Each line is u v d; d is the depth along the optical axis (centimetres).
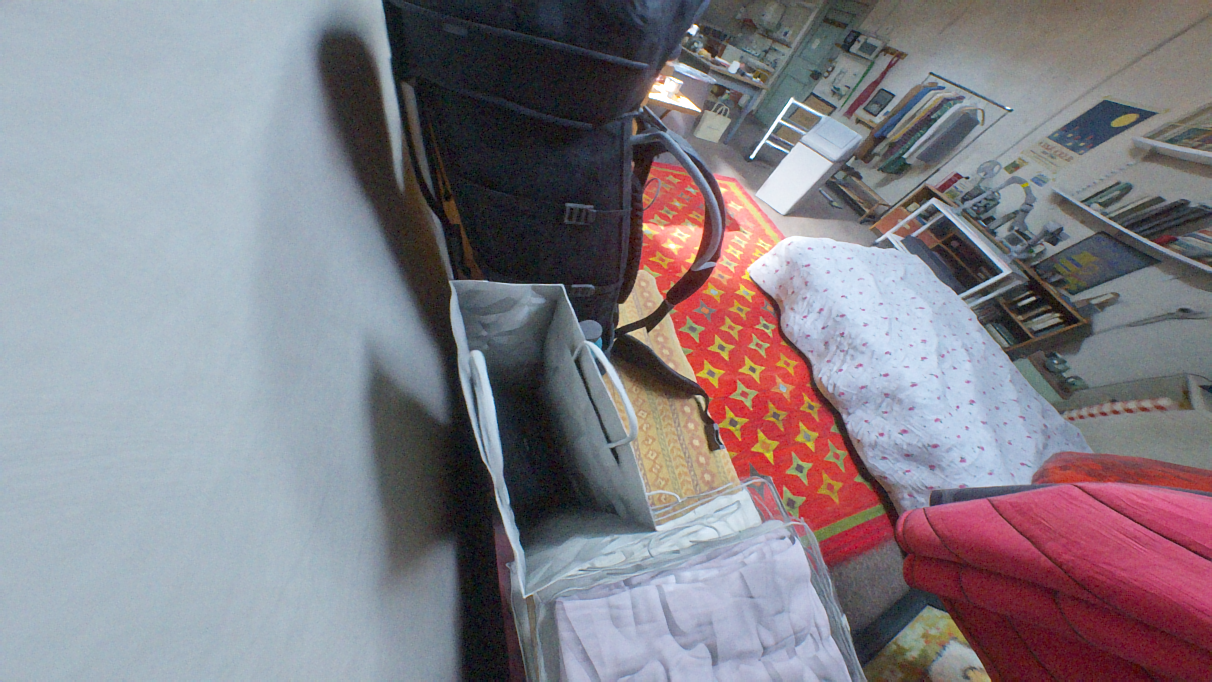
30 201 7.0
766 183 254.1
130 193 8.8
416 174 28.1
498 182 28.3
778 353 151.4
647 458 66.3
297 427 17.6
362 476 25.5
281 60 15.5
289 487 15.9
